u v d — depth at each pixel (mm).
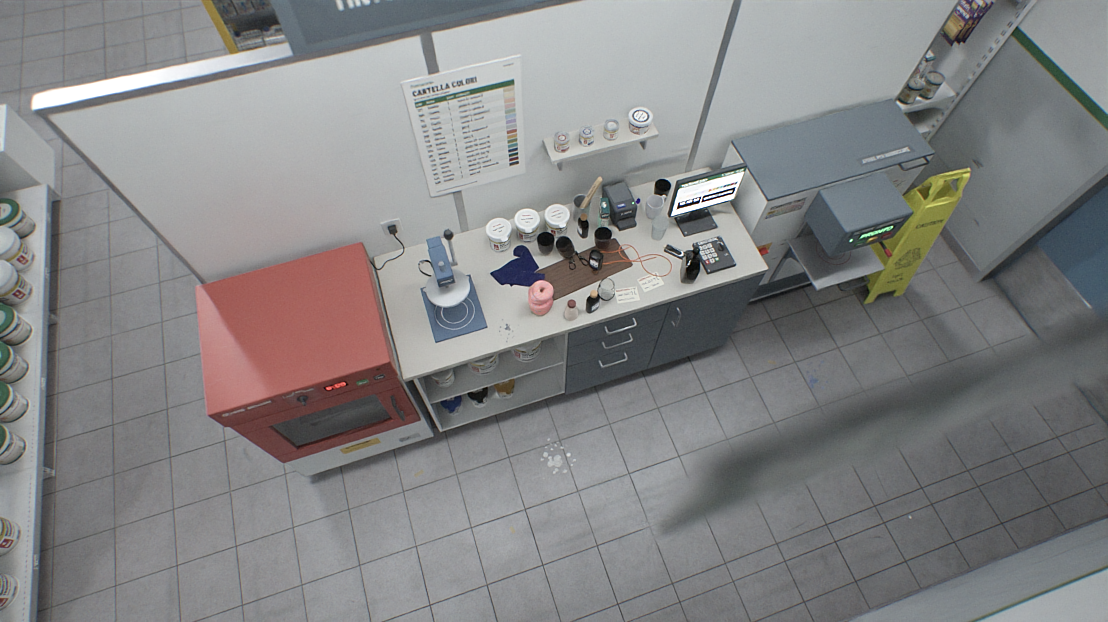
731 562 3175
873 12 2595
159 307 3814
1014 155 3462
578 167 2838
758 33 2482
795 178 2831
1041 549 2959
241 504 3281
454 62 2132
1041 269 3616
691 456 3424
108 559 3151
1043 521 3281
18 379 3402
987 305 3875
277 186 2343
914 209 3302
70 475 3342
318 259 2640
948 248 4067
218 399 2351
